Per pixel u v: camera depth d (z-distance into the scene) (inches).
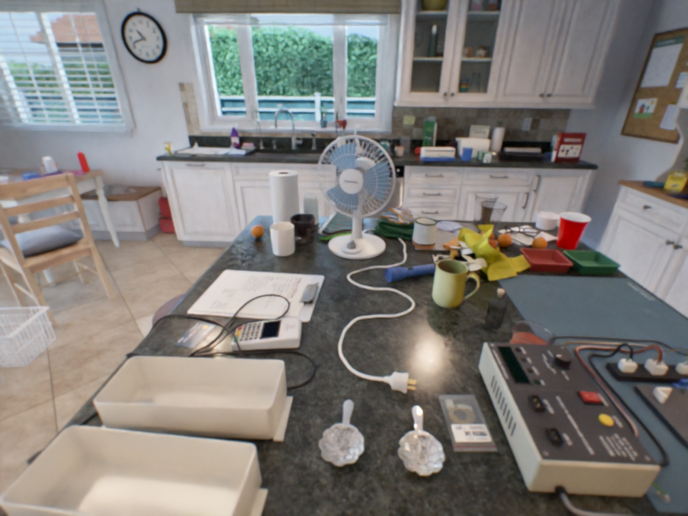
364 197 45.85
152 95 128.72
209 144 134.92
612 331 31.54
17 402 65.47
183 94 127.67
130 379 23.80
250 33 121.22
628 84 118.61
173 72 124.93
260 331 29.62
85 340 81.84
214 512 17.64
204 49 123.76
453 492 18.76
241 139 133.50
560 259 43.44
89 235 89.29
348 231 50.31
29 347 79.42
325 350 28.96
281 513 17.73
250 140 133.52
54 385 69.33
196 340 29.85
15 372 72.38
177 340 29.83
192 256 123.94
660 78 105.23
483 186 113.57
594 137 128.12
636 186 91.14
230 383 24.80
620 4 99.27
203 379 24.70
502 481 19.32
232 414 20.41
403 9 105.42
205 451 18.69
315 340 30.11
